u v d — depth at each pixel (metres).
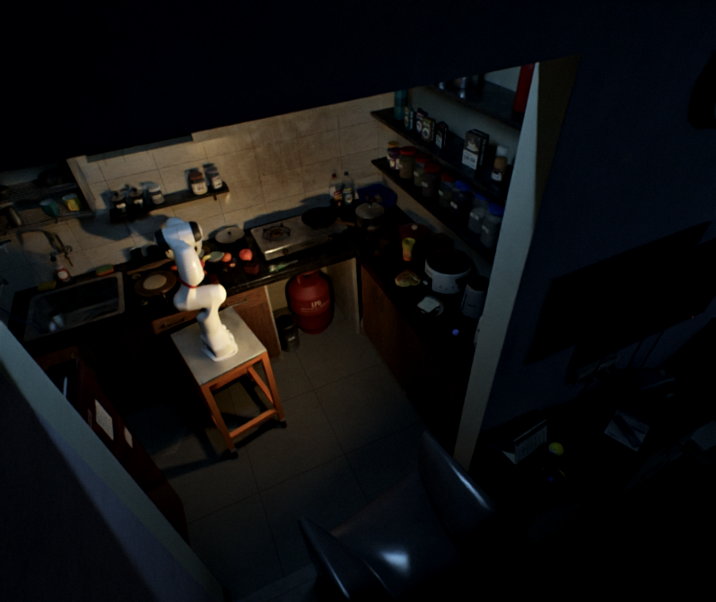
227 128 2.675
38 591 0.725
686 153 1.320
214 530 2.421
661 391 2.156
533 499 1.845
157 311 2.538
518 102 1.658
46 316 2.747
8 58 0.570
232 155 2.787
